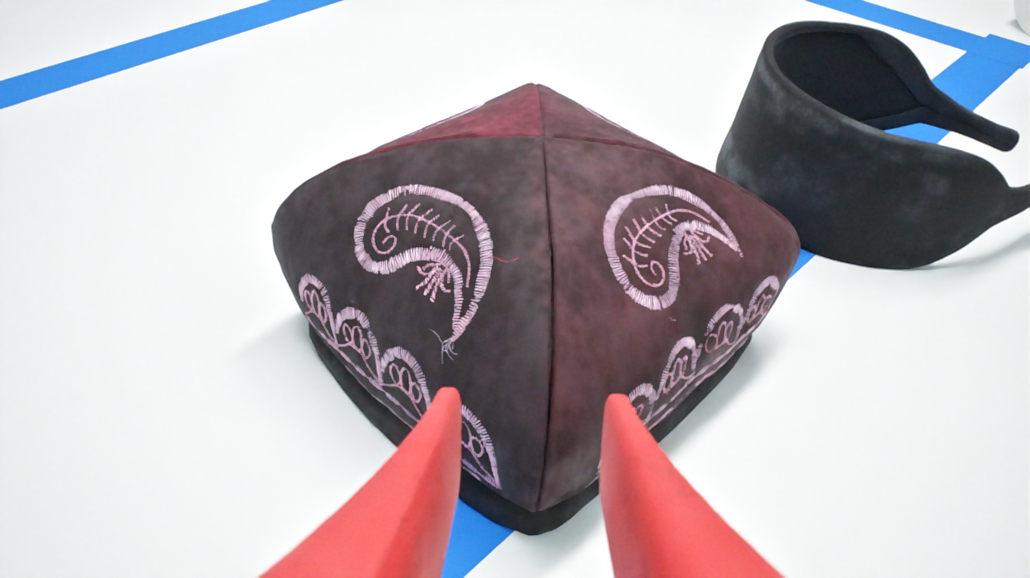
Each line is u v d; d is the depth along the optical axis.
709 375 0.321
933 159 0.369
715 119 0.524
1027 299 0.397
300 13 0.629
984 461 0.320
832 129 0.381
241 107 0.514
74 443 0.311
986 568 0.284
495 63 0.575
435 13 0.639
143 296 0.376
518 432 0.251
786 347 0.365
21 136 0.478
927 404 0.342
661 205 0.293
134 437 0.314
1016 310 0.390
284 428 0.320
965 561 0.286
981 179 0.377
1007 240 0.434
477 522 0.290
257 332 0.360
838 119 0.378
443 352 0.268
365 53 0.580
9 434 0.313
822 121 0.383
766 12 0.665
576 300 0.258
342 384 0.333
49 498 0.292
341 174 0.304
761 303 0.321
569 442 0.251
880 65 0.480
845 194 0.393
